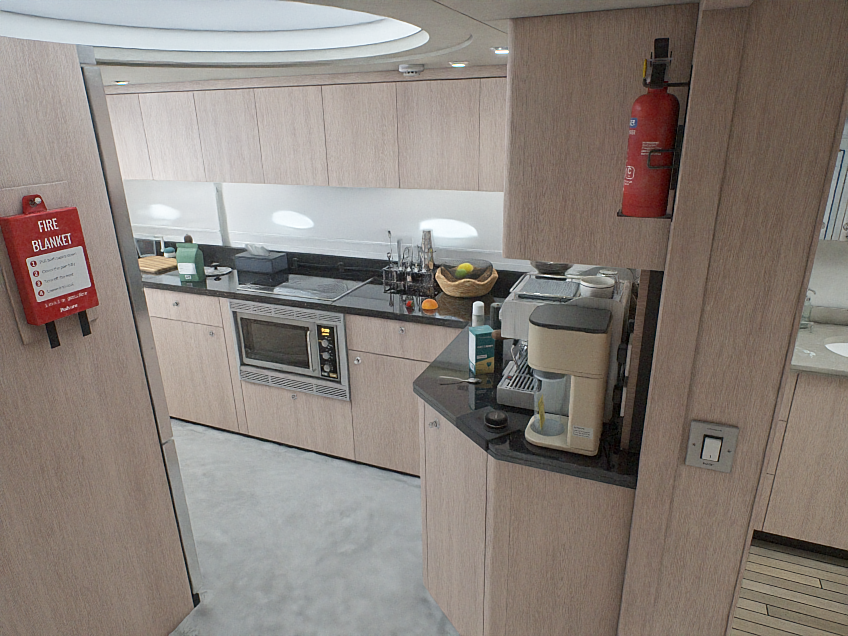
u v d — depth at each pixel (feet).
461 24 4.139
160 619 6.365
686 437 3.105
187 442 10.413
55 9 5.356
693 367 2.968
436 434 5.847
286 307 8.942
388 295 8.953
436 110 8.207
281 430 9.961
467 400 5.631
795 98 2.430
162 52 6.693
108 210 5.177
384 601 6.917
